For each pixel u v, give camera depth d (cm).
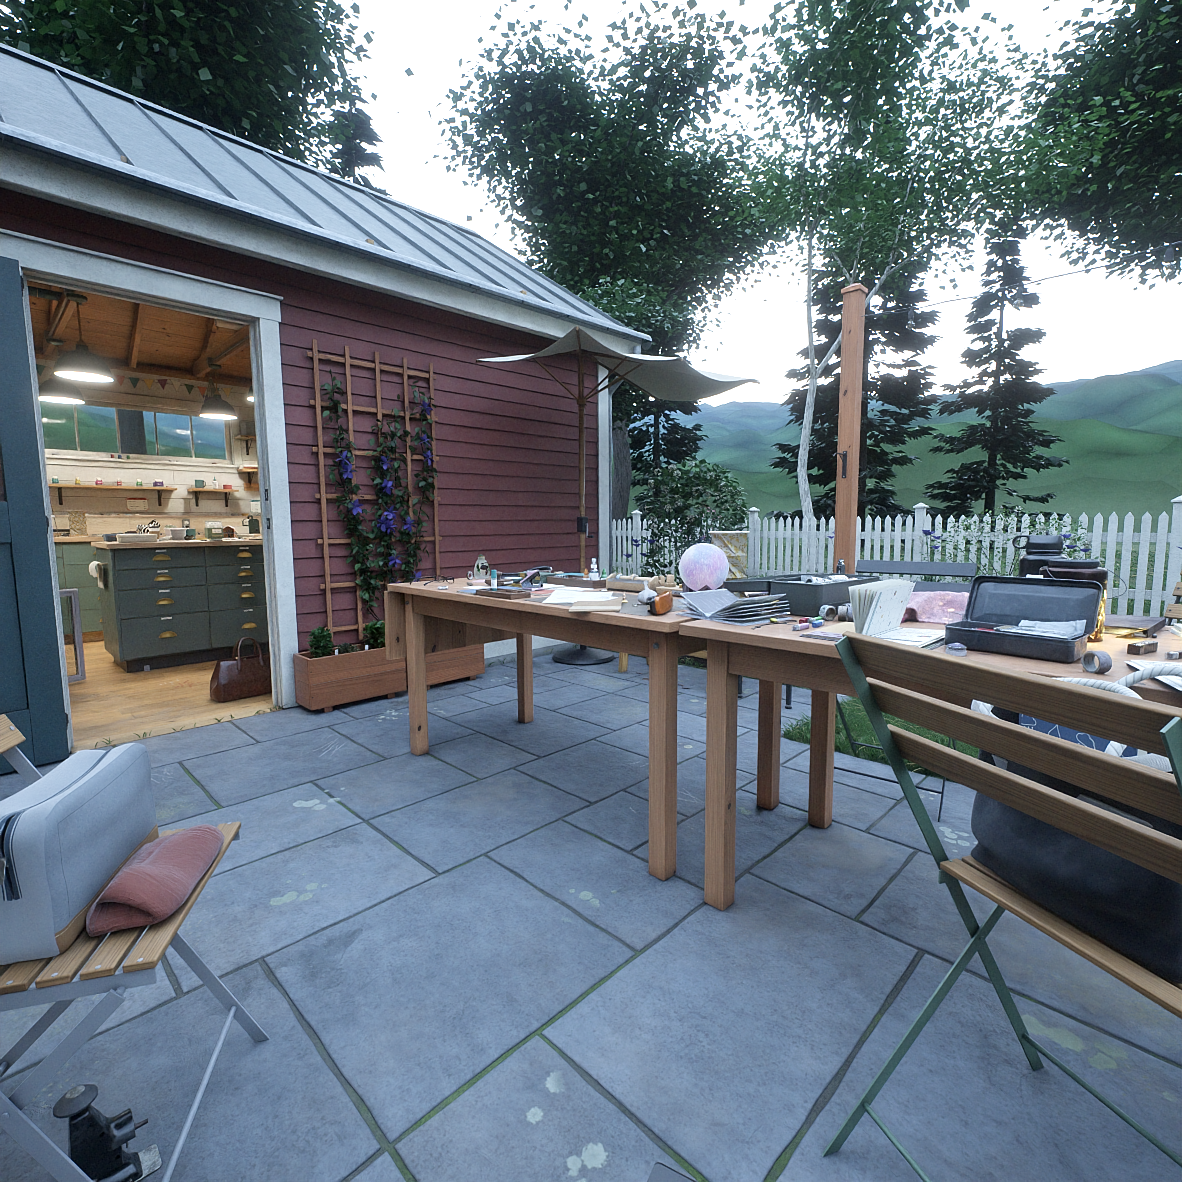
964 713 77.4
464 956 143.0
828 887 168.8
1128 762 60.9
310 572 341.8
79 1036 76.4
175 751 274.4
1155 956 74.6
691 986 133.3
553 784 236.2
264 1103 107.6
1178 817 58.5
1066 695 61.8
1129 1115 104.7
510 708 333.2
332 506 348.5
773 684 208.9
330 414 344.2
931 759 89.3
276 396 321.9
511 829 201.9
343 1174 95.9
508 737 288.1
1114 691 88.7
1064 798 70.9
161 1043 120.3
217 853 101.1
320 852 189.0
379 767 254.1
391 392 368.2
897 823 204.1
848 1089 109.3
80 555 521.3
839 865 179.5
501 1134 101.7
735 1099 107.4
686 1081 110.9
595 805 218.5
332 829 203.0
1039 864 84.6
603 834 198.0
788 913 157.9
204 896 167.3
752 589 175.7
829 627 143.9
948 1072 112.6
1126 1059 115.4
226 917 158.4
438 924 154.5
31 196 254.4
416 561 381.0
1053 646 110.0
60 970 76.7
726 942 147.1
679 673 407.1
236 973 138.7
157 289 283.5
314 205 387.4
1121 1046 118.2
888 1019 124.4
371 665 343.6
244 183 352.7
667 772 169.3
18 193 251.7
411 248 403.2
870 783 235.3
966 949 103.5
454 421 399.5
